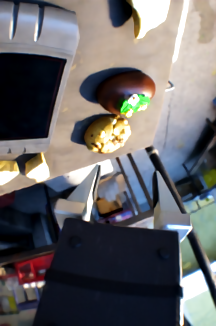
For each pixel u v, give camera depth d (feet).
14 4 0.418
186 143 8.364
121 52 0.770
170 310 0.223
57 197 6.171
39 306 0.228
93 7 0.555
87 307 0.231
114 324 0.212
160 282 0.258
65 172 1.571
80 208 0.393
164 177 2.739
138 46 0.763
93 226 0.339
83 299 0.240
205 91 5.327
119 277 0.268
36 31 0.479
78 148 1.331
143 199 15.351
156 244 0.310
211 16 2.986
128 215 9.305
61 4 0.512
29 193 7.501
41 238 9.419
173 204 0.417
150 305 0.232
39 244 9.283
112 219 8.753
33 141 0.921
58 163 1.413
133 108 0.900
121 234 0.327
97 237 0.322
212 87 5.239
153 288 0.250
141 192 13.117
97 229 0.335
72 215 0.384
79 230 0.332
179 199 2.559
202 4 2.711
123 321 0.215
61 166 1.466
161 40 0.759
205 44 3.669
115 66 0.831
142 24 0.580
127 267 0.280
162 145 7.691
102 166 5.055
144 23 0.577
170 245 0.307
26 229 8.889
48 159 1.322
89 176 0.495
